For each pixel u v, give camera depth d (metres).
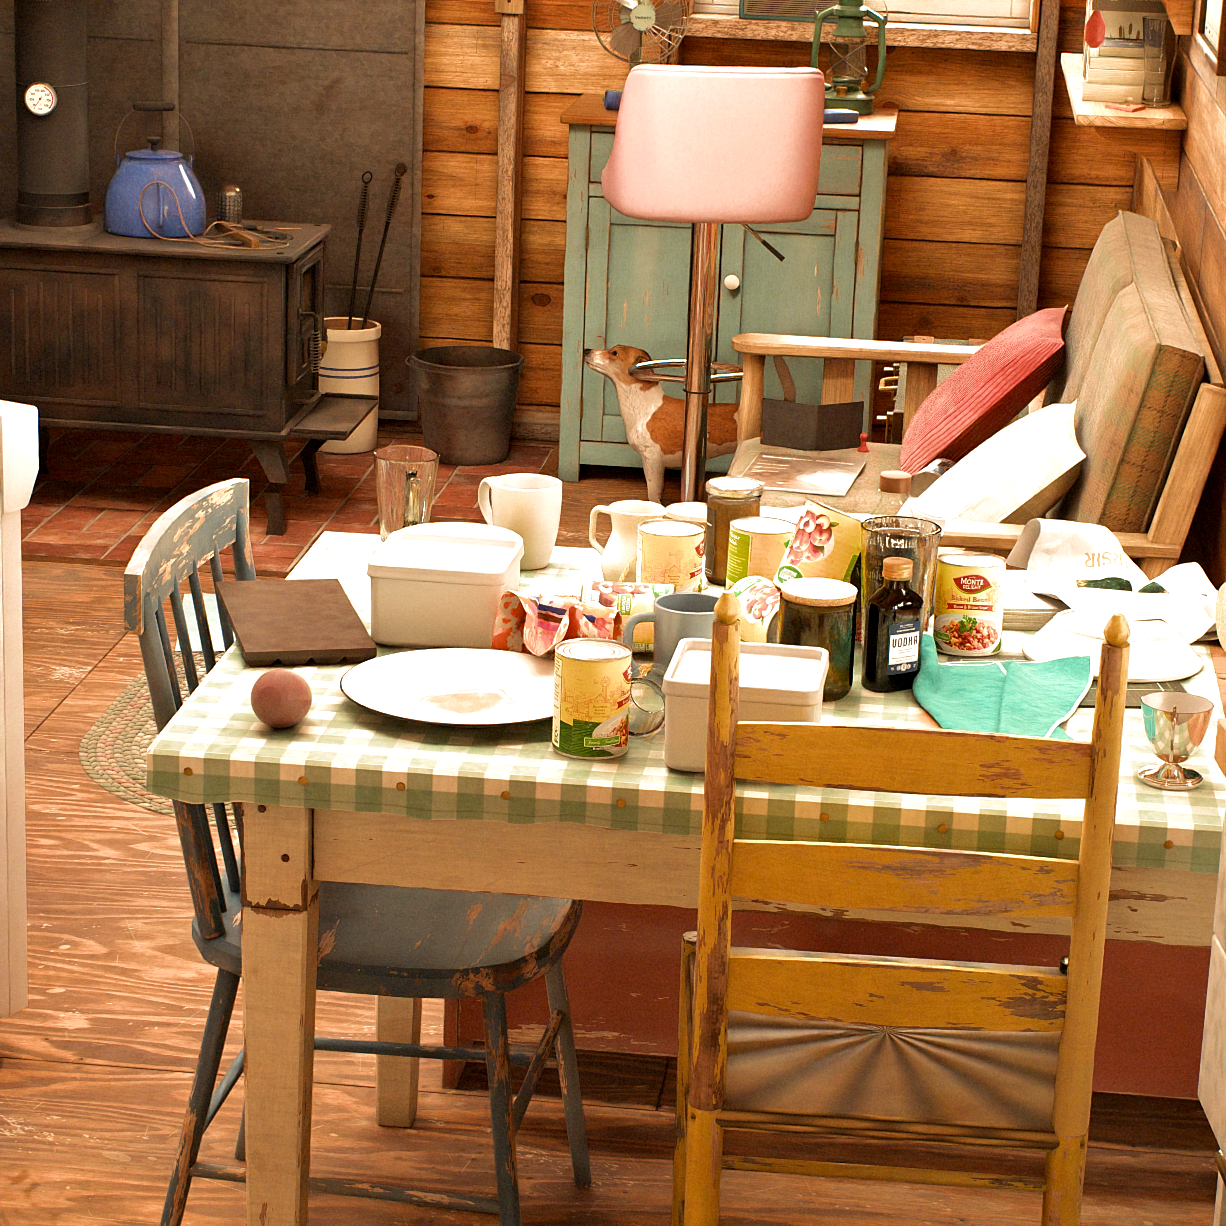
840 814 2.956
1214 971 2.693
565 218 7.685
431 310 7.788
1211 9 5.446
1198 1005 3.912
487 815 2.998
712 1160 3.018
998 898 2.899
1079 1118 2.971
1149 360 4.578
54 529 6.697
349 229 7.572
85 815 5.006
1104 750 2.844
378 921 3.429
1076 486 4.790
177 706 3.365
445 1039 4.045
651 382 6.922
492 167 7.671
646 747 3.081
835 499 5.498
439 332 7.801
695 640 3.114
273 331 6.598
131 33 7.503
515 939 3.393
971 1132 2.989
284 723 3.075
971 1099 3.040
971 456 4.940
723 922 2.936
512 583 3.421
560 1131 3.953
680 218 6.107
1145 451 4.601
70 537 6.637
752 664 3.076
